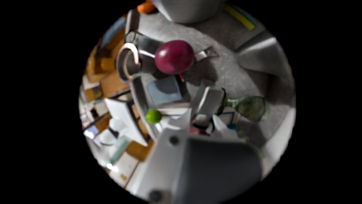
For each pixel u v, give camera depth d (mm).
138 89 199
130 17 68
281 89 77
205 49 134
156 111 203
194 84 177
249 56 75
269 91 124
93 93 1186
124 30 522
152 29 117
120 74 101
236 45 112
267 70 55
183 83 180
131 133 434
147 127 250
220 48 126
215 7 51
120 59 89
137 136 424
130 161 998
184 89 187
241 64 118
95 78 632
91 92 1082
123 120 372
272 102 113
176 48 82
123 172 646
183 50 86
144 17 91
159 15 93
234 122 208
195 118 80
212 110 79
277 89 91
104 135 212
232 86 161
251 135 197
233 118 202
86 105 934
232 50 121
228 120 208
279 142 65
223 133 52
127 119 347
